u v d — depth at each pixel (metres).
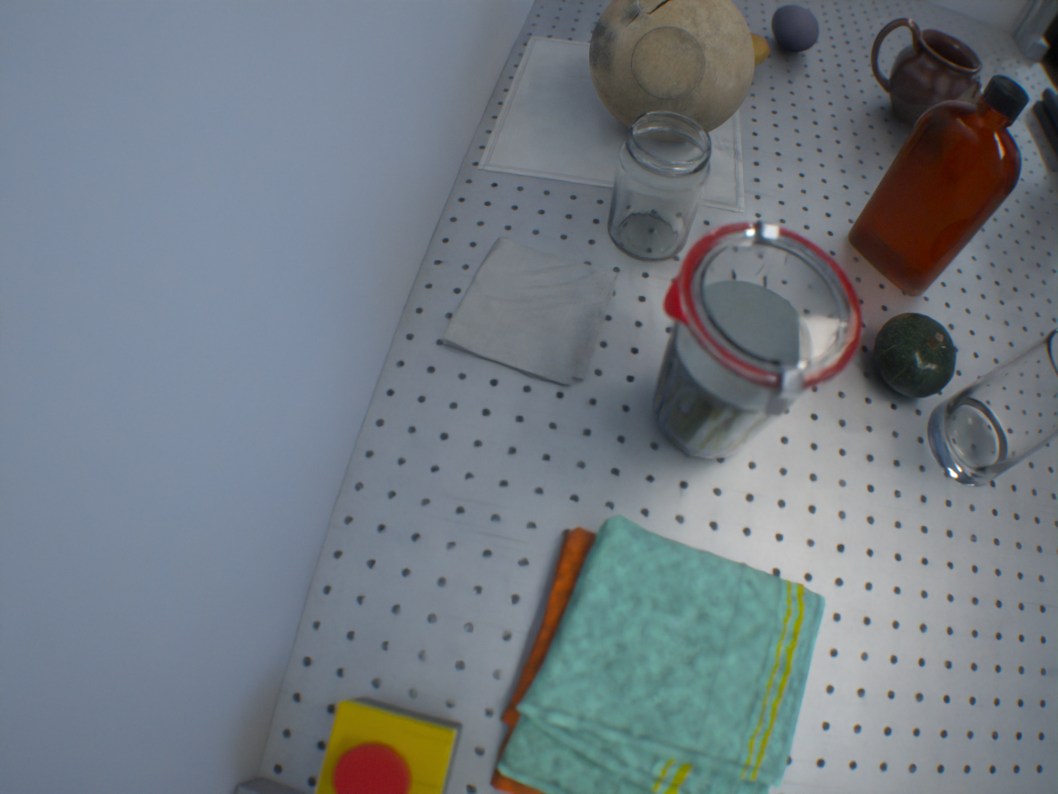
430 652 0.363
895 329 0.420
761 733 0.314
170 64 0.161
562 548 0.386
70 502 0.160
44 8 0.107
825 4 0.724
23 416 0.137
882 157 0.569
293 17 0.220
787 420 0.432
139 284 0.177
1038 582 0.370
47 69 0.116
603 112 0.582
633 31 0.448
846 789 0.317
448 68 0.438
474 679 0.356
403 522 0.400
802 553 0.389
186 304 0.205
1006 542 0.385
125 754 0.193
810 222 0.520
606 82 0.495
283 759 0.330
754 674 0.326
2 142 0.110
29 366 0.136
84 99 0.132
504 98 0.593
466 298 0.467
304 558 0.363
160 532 0.211
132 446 0.188
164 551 0.215
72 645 0.164
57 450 0.152
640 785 0.309
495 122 0.575
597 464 0.418
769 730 0.317
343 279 0.346
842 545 0.391
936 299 0.485
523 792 0.319
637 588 0.345
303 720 0.342
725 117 0.502
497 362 0.452
